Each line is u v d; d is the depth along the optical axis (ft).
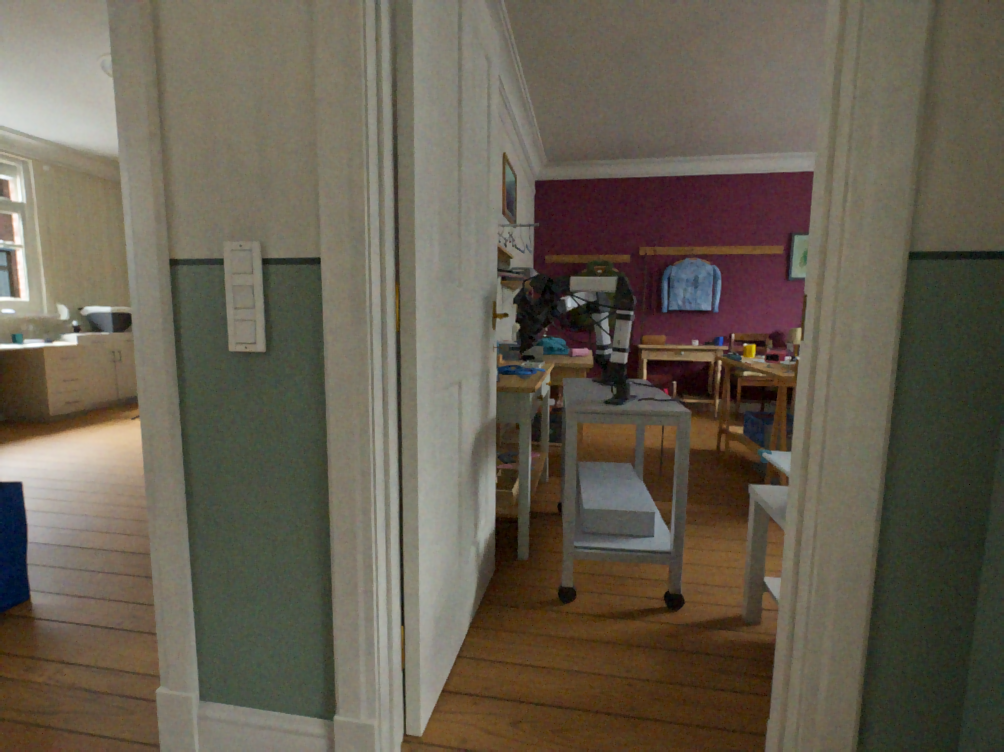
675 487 5.666
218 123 3.243
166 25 3.224
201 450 3.553
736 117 13.764
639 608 5.869
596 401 6.121
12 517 5.707
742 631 5.462
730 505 9.148
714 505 9.134
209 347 3.446
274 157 3.206
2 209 15.606
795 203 17.195
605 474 7.543
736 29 9.583
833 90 2.768
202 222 3.344
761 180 17.287
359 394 3.258
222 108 3.226
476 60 5.000
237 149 3.242
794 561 3.098
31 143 15.979
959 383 2.708
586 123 14.302
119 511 8.571
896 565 2.870
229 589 3.651
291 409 3.396
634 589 6.279
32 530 7.791
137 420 15.833
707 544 7.552
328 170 3.096
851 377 2.750
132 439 13.452
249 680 3.716
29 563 6.768
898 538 2.851
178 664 3.735
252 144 3.221
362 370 3.238
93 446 12.708
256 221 3.279
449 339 4.394
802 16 9.150
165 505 3.588
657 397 6.480
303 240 3.240
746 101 12.747
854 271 2.695
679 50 10.355
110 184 18.901
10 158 15.773
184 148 3.303
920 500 2.808
